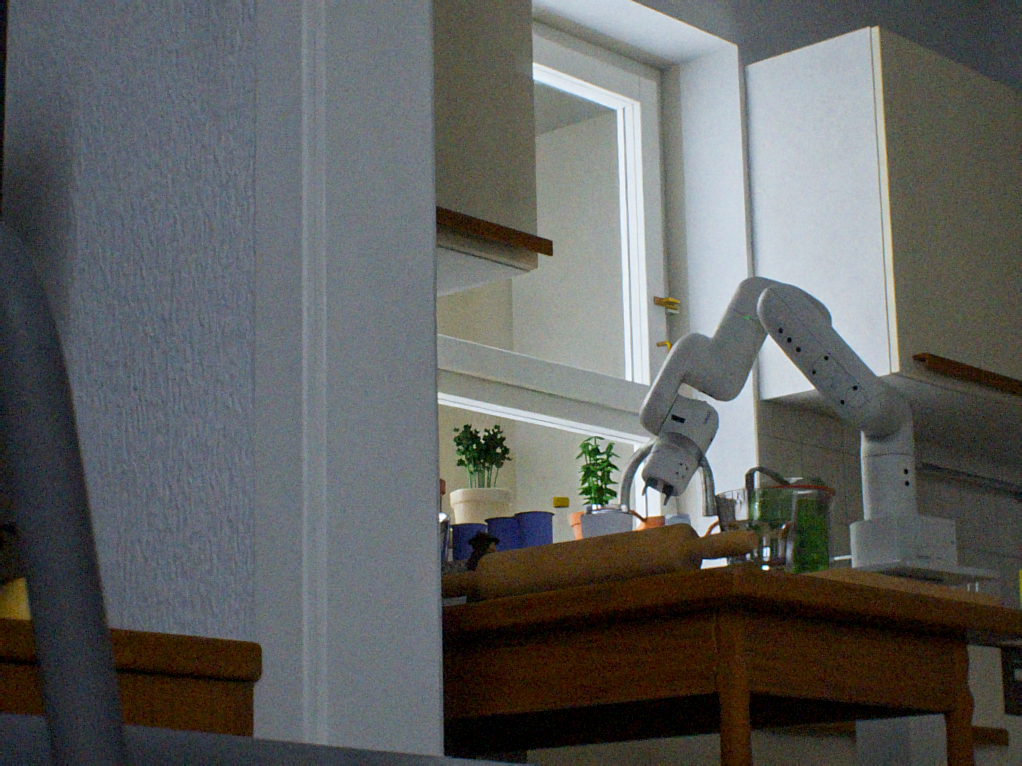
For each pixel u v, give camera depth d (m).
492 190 3.692
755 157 4.807
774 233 4.744
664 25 4.742
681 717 2.849
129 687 1.677
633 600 2.313
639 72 4.931
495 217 3.686
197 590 1.850
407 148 1.898
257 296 1.833
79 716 0.614
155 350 1.932
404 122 1.901
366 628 1.774
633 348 4.788
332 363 1.794
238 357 1.859
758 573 2.259
